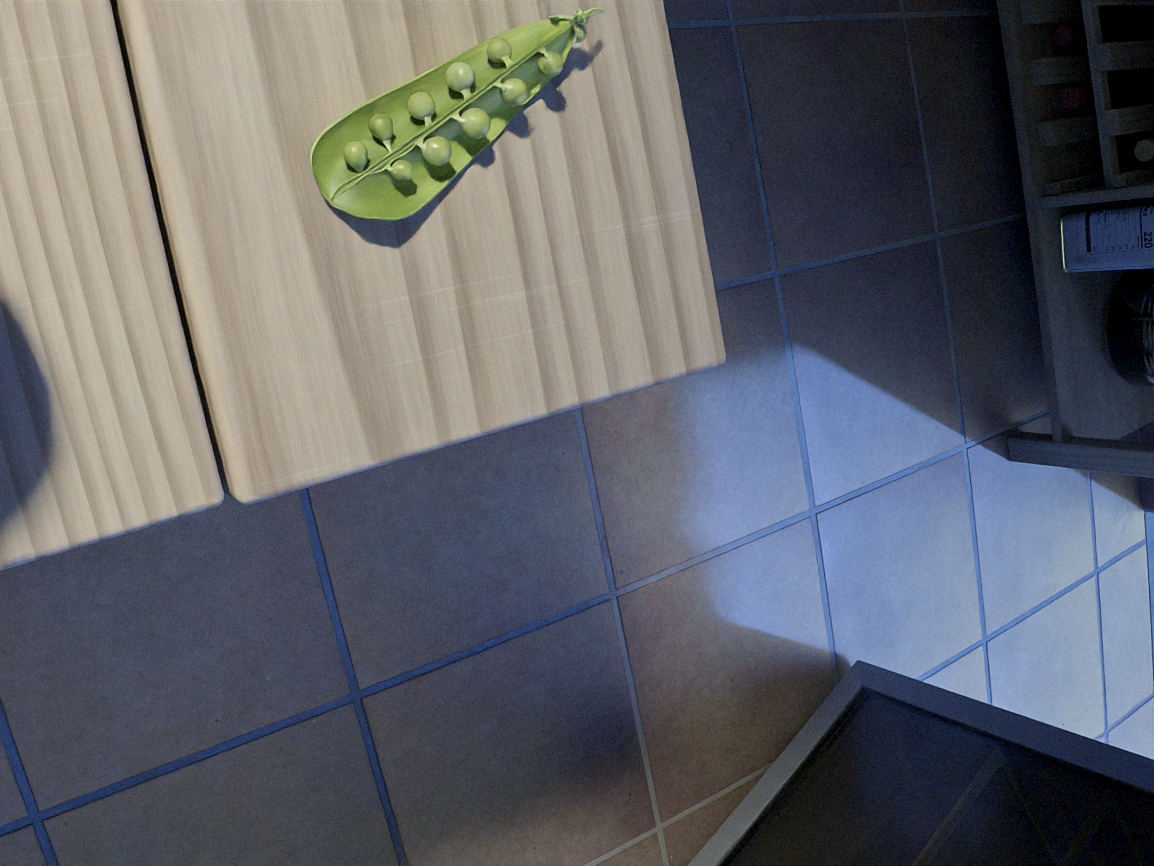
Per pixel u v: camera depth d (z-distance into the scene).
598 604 1.319
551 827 1.300
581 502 1.296
